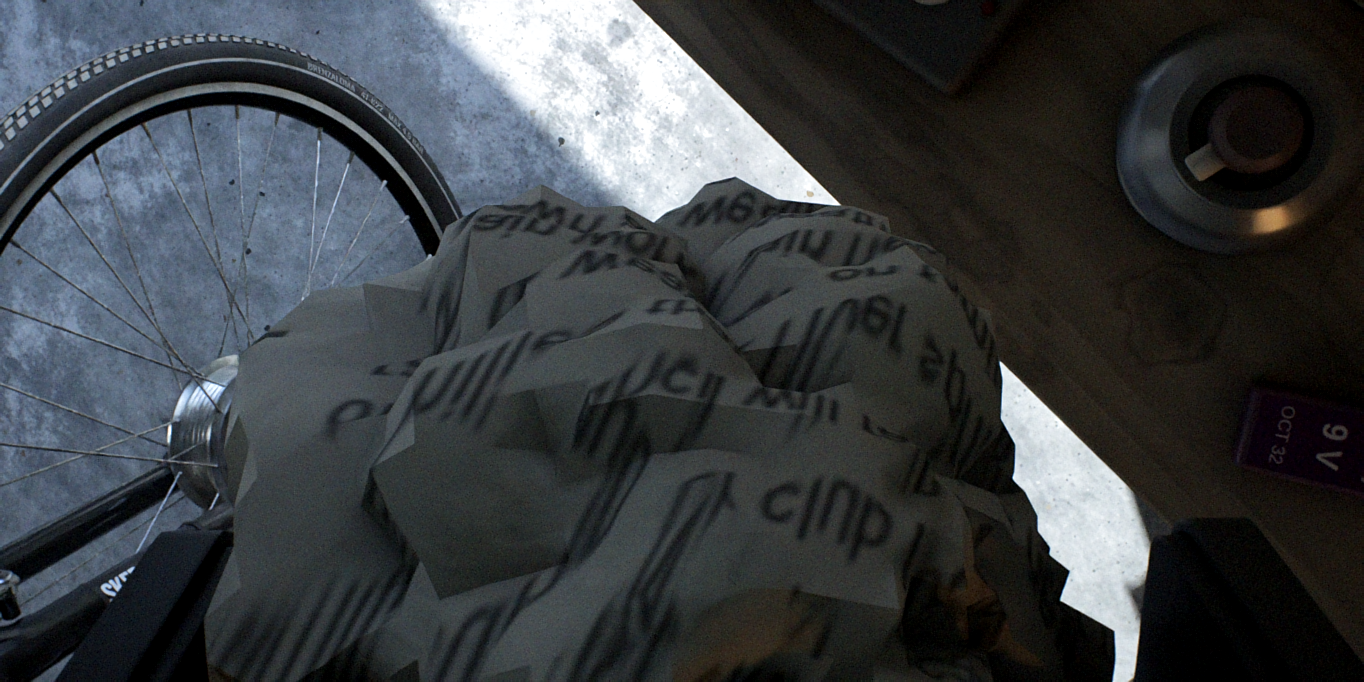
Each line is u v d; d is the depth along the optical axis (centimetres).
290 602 9.2
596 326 9.6
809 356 9.9
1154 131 29.2
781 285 10.7
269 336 11.6
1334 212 29.2
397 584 9.3
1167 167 29.1
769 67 45.9
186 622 10.0
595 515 9.0
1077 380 43.6
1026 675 10.3
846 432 9.1
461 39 149.9
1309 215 28.7
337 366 10.4
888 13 42.2
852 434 9.1
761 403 9.1
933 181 44.5
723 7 46.3
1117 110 42.6
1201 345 42.4
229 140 160.4
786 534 8.3
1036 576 10.5
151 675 9.4
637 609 8.4
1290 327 41.5
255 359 10.6
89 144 104.4
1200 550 10.5
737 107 140.7
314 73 123.3
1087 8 42.6
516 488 9.0
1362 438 39.6
